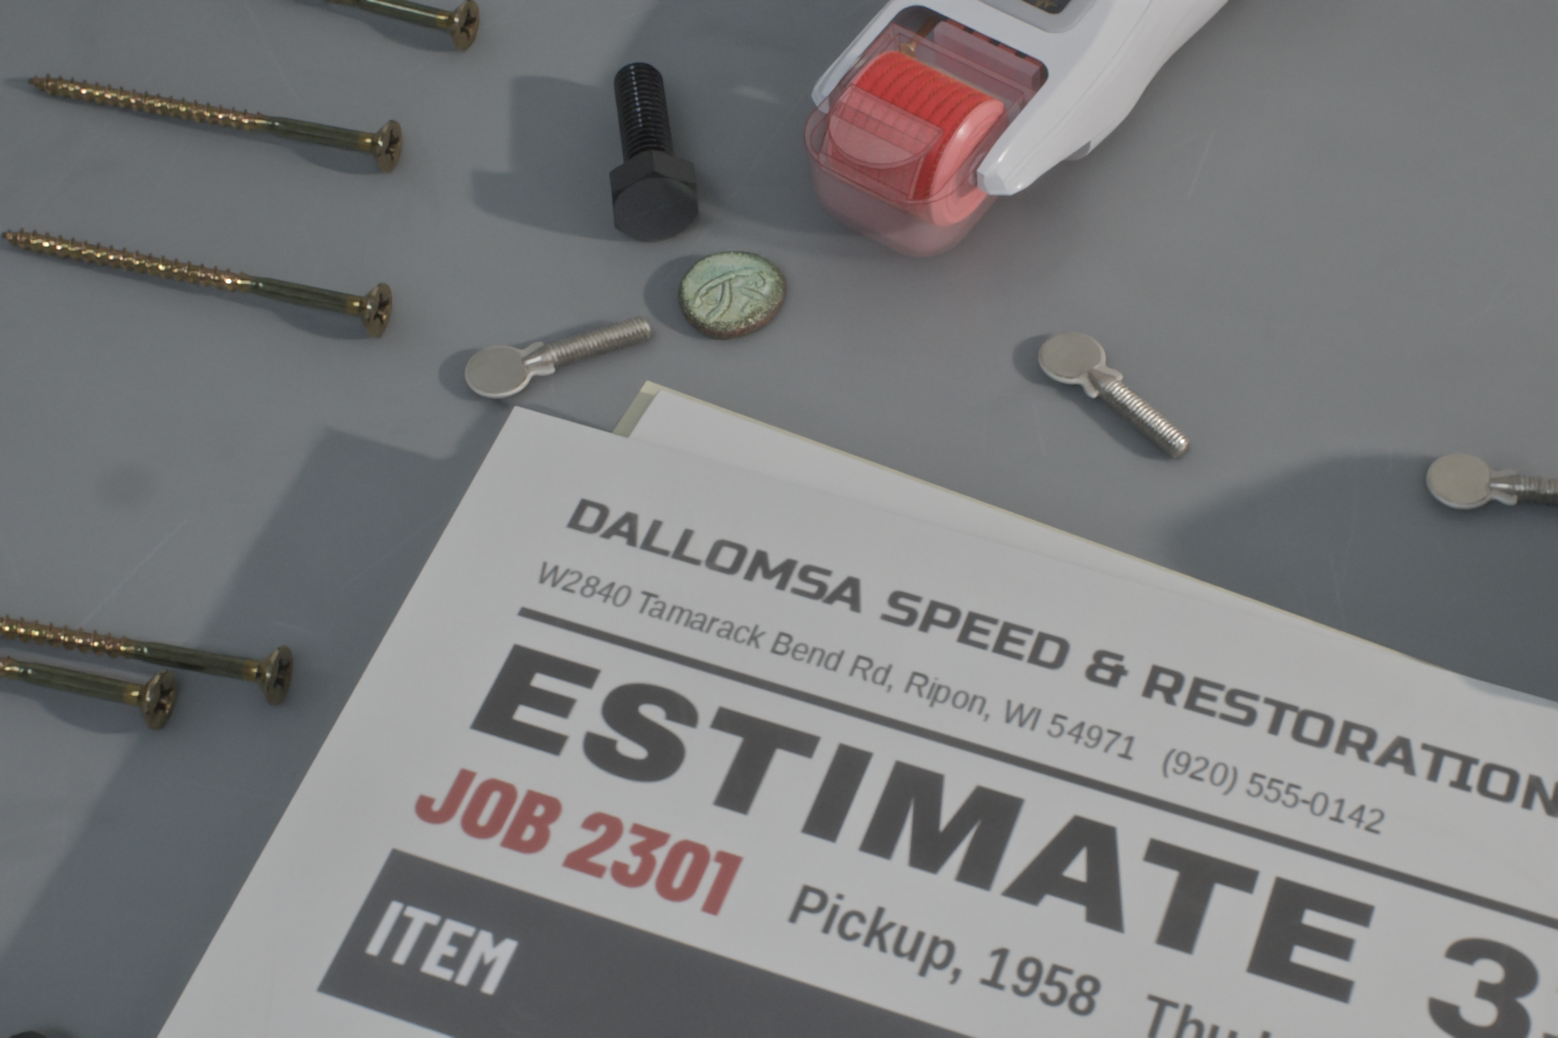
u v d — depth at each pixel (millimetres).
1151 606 379
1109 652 375
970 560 384
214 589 402
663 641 377
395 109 461
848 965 347
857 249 440
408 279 438
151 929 368
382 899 353
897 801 361
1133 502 409
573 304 434
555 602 381
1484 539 404
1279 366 424
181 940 367
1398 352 426
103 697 386
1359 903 351
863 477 395
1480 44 466
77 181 452
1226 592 384
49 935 368
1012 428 418
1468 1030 340
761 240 442
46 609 400
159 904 371
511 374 422
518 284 437
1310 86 461
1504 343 426
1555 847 356
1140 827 358
